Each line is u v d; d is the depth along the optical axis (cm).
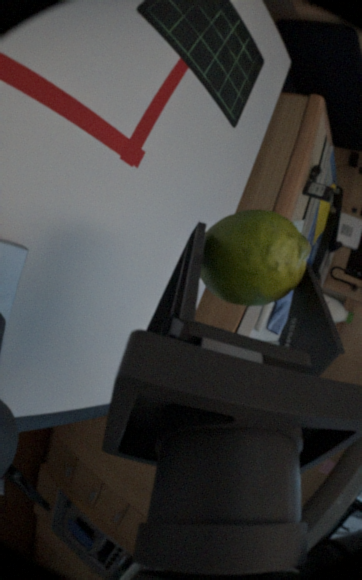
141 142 31.2
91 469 116.9
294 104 64.9
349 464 100.5
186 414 9.3
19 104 17.7
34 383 30.6
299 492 7.3
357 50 58.8
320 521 88.8
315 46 67.7
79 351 35.6
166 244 42.6
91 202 29.3
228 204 53.0
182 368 8.1
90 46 19.4
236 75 39.1
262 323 61.4
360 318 116.3
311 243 88.7
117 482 108.3
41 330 29.5
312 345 12.8
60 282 29.8
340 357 118.3
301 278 16.1
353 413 8.3
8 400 27.6
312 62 78.6
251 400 7.8
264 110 51.4
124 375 7.3
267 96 50.3
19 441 124.4
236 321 64.4
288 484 7.1
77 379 36.8
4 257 21.6
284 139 65.3
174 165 37.4
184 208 42.9
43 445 141.4
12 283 23.1
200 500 6.6
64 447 128.3
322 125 68.9
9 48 13.2
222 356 8.9
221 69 35.6
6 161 19.5
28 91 17.6
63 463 127.6
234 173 50.8
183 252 16.0
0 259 21.3
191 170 40.7
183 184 40.5
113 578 99.9
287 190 62.9
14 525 128.2
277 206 63.6
